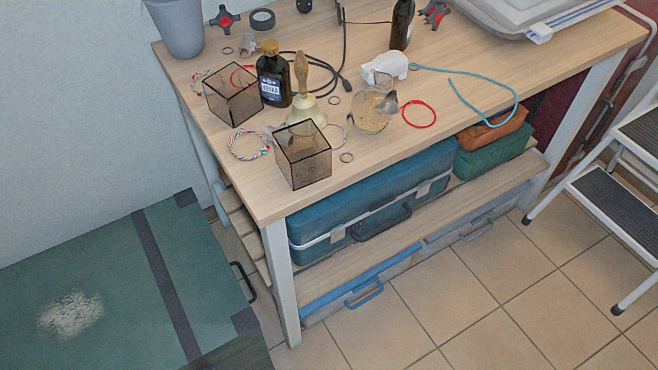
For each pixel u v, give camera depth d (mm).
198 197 1559
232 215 1355
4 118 1033
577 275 1527
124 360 986
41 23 937
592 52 1041
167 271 1106
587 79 1218
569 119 1321
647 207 1408
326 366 1364
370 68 941
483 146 1379
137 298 1068
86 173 1252
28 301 1066
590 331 1418
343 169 850
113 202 1376
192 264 1118
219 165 1503
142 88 1160
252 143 890
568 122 1328
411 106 945
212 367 1038
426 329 1426
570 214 1667
